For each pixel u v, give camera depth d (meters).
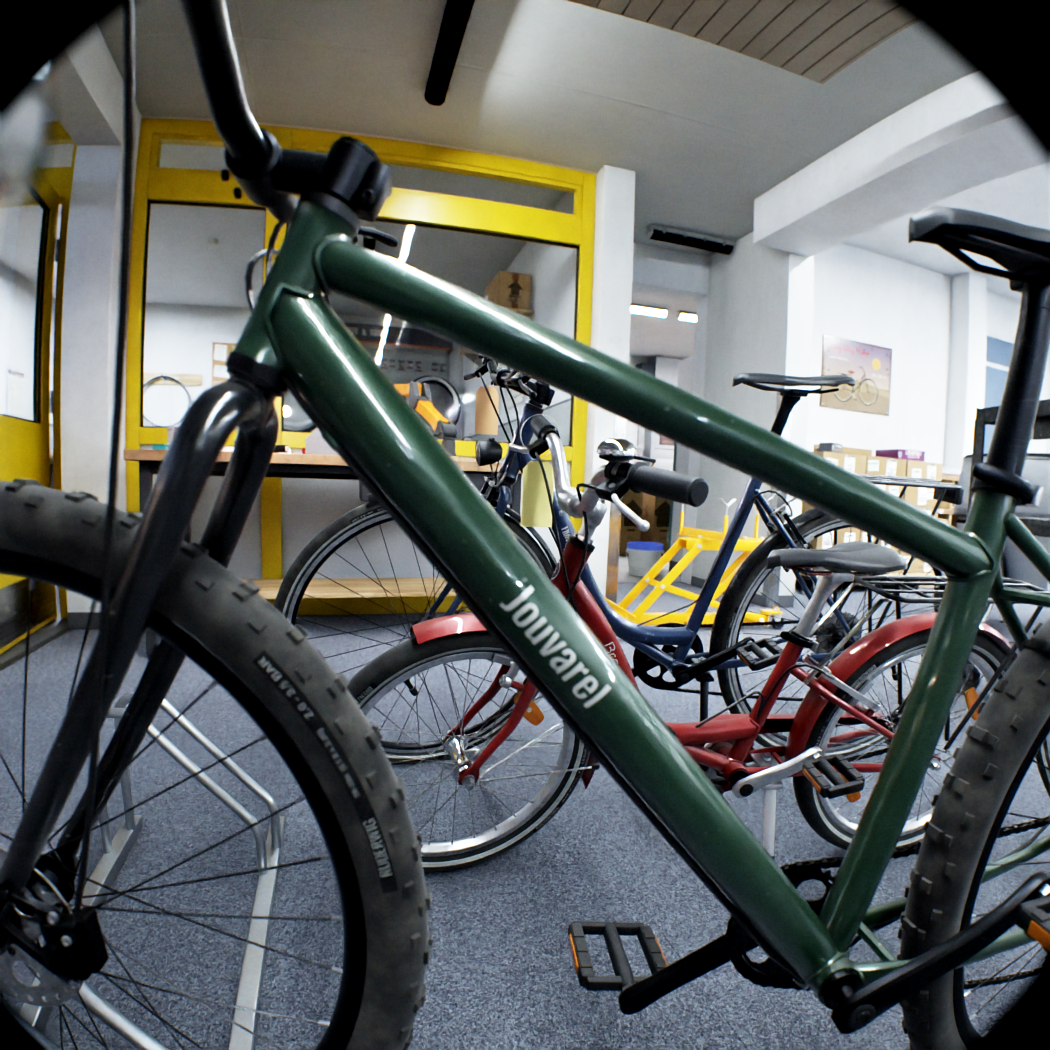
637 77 2.309
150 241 4.358
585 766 1.061
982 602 0.431
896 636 0.960
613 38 2.076
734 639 1.423
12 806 1.111
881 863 0.445
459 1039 0.696
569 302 3.598
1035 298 0.422
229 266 5.005
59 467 2.637
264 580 2.792
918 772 0.440
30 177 0.071
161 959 0.778
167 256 4.700
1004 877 0.980
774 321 3.601
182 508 0.346
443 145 2.924
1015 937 0.428
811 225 3.035
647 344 8.494
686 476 0.648
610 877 1.047
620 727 0.413
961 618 0.435
